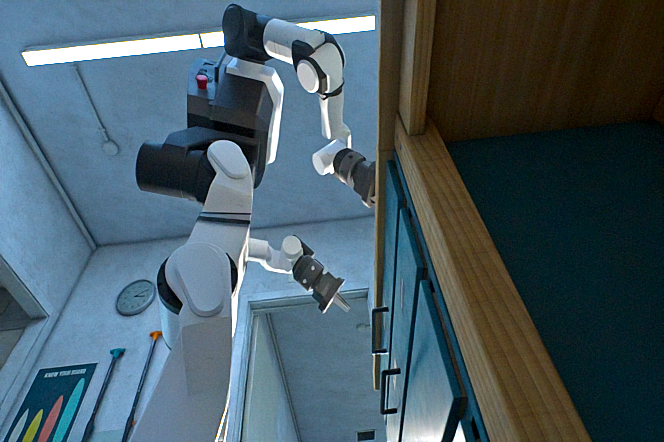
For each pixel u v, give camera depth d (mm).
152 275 3235
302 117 2937
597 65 648
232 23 1065
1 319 3020
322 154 1160
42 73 2607
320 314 4371
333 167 1175
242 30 1053
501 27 600
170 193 940
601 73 657
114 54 2498
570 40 620
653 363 395
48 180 3004
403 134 619
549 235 530
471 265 417
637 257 493
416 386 605
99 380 2599
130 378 2594
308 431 6096
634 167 621
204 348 578
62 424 2403
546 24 602
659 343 410
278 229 3525
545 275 483
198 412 536
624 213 549
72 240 3227
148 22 2471
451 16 585
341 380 5254
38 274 2826
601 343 415
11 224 2622
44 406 2493
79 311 3022
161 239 3540
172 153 920
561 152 663
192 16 2470
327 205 3455
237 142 1008
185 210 3371
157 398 536
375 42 2649
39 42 2493
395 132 682
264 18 1075
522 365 335
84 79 2651
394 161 731
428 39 521
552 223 545
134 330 2862
